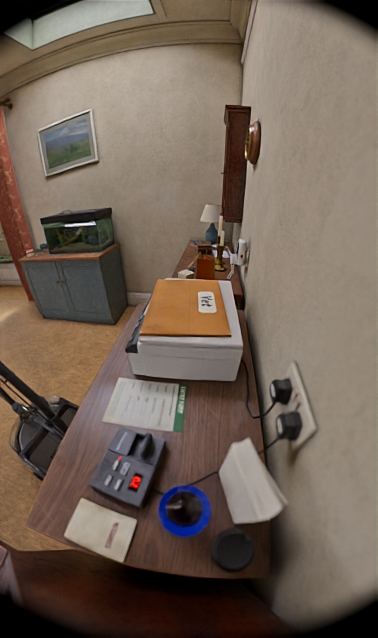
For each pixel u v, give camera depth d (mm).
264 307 632
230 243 1854
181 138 1361
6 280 2837
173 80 1072
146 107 1215
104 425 449
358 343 195
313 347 304
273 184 541
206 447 418
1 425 1006
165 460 389
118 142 1395
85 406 488
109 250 1736
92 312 1940
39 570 160
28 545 502
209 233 1640
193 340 506
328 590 101
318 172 275
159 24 720
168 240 1897
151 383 569
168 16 650
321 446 229
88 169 1537
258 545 241
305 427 271
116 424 455
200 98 1153
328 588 103
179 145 1397
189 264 1274
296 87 288
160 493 324
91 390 533
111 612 115
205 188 1592
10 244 1915
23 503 663
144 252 1988
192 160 1463
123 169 1536
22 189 1633
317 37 159
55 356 1615
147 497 320
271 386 381
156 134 1350
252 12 450
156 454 368
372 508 112
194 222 1776
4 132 1183
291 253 420
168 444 422
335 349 241
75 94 1118
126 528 261
